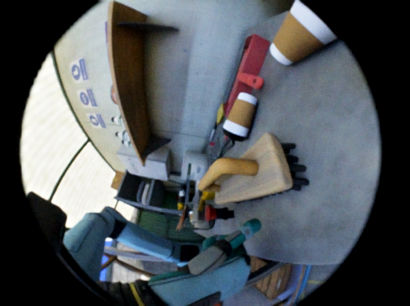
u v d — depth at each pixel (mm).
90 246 56
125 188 993
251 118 206
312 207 64
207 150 745
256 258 423
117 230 215
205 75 414
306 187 79
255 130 210
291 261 53
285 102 124
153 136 737
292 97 109
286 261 59
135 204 833
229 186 166
